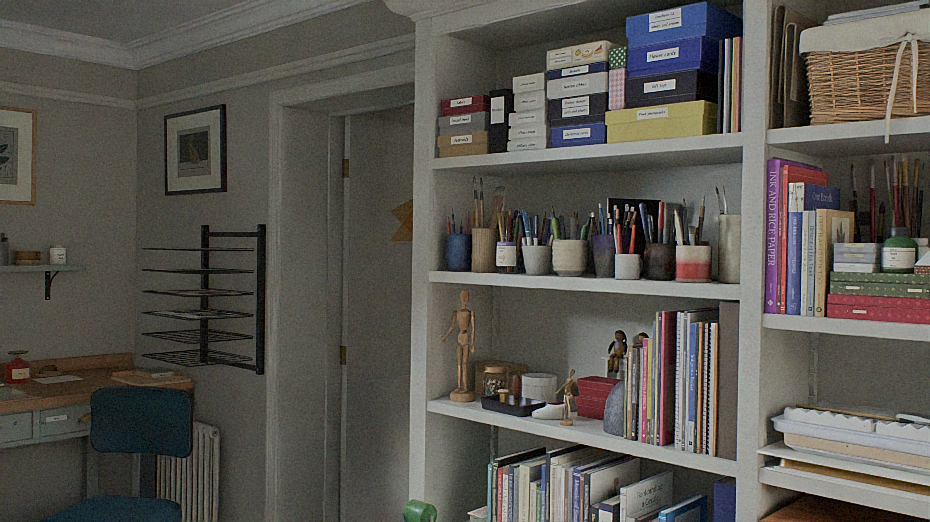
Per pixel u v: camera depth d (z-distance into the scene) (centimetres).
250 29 320.1
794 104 158.8
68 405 314.8
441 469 227.2
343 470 331.6
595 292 219.3
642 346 181.6
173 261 368.3
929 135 141.9
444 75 224.9
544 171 221.5
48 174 364.5
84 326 377.3
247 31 321.7
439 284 223.5
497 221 215.9
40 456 364.5
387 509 349.2
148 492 298.6
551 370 229.4
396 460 352.5
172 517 280.4
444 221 226.1
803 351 176.3
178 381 342.0
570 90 189.9
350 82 279.1
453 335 229.6
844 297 147.8
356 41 279.8
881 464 144.7
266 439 313.1
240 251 330.0
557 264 192.8
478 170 221.5
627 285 178.0
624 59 181.0
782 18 159.1
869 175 172.2
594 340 219.5
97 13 330.1
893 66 143.2
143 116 388.6
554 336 228.7
